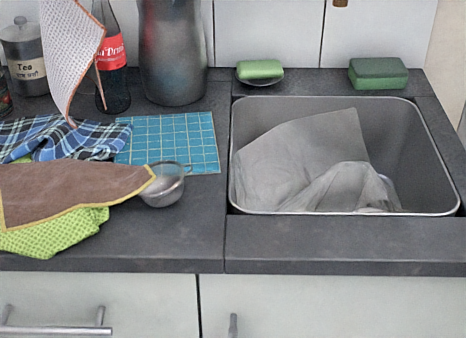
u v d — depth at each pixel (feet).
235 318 2.459
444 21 3.300
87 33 2.418
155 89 3.053
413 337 2.559
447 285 2.341
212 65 3.481
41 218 2.254
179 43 2.888
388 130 3.297
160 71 2.962
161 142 2.817
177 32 2.856
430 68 3.486
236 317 2.469
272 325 2.527
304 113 3.253
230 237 2.292
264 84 3.290
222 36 3.363
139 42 2.988
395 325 2.509
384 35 3.338
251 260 2.203
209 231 2.321
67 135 2.745
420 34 3.330
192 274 2.332
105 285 2.385
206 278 2.345
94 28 2.370
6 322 2.416
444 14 3.274
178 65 2.945
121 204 2.458
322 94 3.220
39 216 2.264
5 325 2.384
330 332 2.549
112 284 2.381
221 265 2.224
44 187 2.411
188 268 2.239
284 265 2.217
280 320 2.504
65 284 2.387
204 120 2.977
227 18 3.294
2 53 3.461
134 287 2.389
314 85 3.305
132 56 3.455
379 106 3.218
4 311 2.445
